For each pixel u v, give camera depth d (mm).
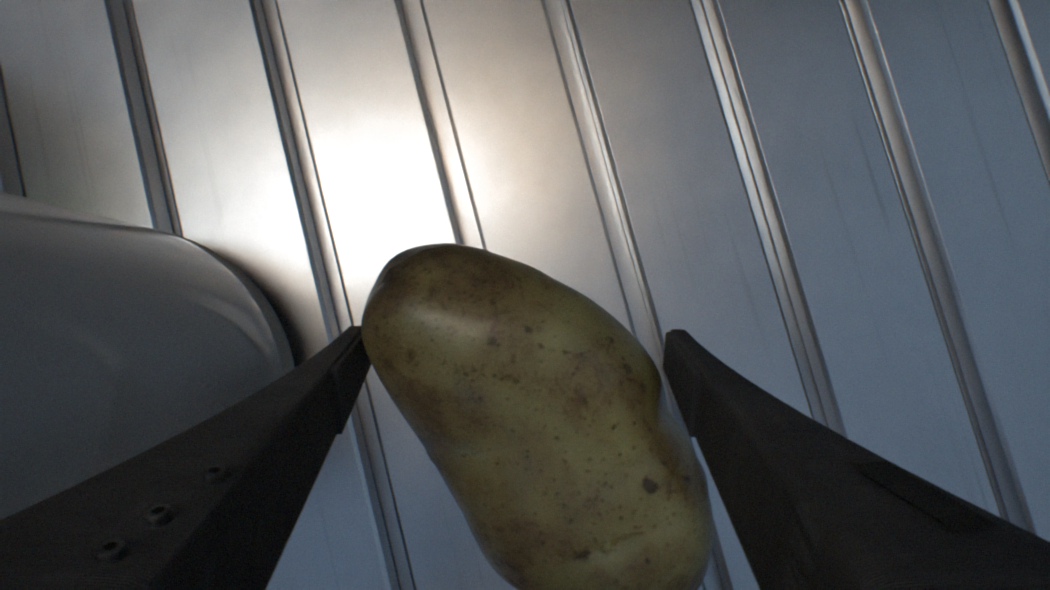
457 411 121
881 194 237
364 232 239
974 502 228
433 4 246
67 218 152
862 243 236
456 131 242
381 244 239
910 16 243
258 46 246
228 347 177
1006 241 235
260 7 255
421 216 239
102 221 170
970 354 235
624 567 124
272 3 260
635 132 241
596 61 243
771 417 99
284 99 256
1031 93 245
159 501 74
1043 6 242
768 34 243
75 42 247
